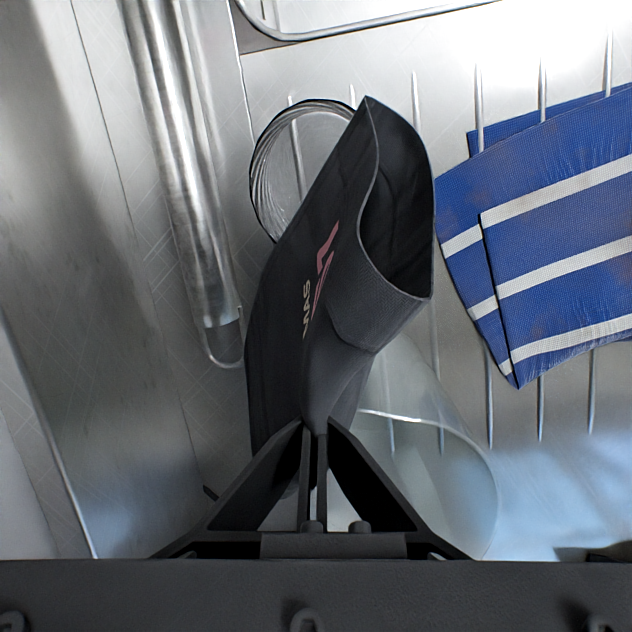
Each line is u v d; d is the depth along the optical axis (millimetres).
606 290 334
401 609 58
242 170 322
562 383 374
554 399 379
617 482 404
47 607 58
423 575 61
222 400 379
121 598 58
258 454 114
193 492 381
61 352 232
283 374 166
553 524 419
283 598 59
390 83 305
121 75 304
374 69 302
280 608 58
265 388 197
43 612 57
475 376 372
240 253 341
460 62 301
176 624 56
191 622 56
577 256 335
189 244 301
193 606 58
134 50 268
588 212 325
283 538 68
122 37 297
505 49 298
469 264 339
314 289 149
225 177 324
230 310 321
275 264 192
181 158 284
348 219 131
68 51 280
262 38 297
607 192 321
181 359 368
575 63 301
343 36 296
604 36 296
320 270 147
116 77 304
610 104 305
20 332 205
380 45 298
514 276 339
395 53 299
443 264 343
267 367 194
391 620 57
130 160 320
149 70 269
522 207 323
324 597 59
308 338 122
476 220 328
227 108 310
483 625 57
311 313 143
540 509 414
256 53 300
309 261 160
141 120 312
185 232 299
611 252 333
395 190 157
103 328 275
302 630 55
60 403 226
